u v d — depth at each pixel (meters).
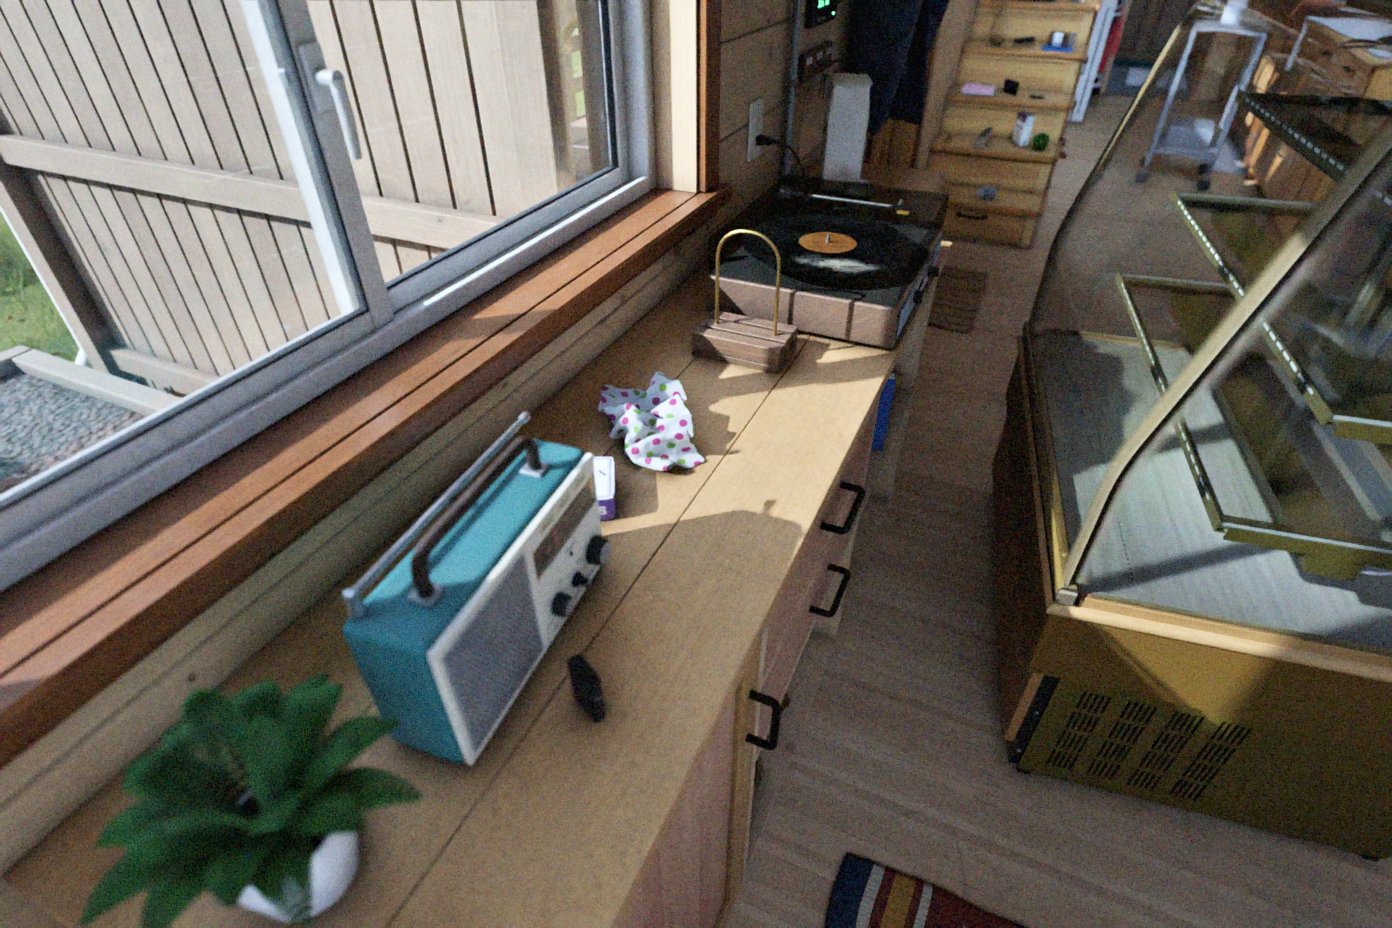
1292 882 1.306
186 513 0.668
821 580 1.176
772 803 1.338
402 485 0.863
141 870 0.453
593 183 1.290
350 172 0.803
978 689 1.629
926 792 1.442
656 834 0.586
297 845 0.466
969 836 1.374
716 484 0.935
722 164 1.466
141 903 0.547
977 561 1.944
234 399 0.747
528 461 0.688
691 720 0.666
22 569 0.601
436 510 0.624
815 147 2.018
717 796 0.884
